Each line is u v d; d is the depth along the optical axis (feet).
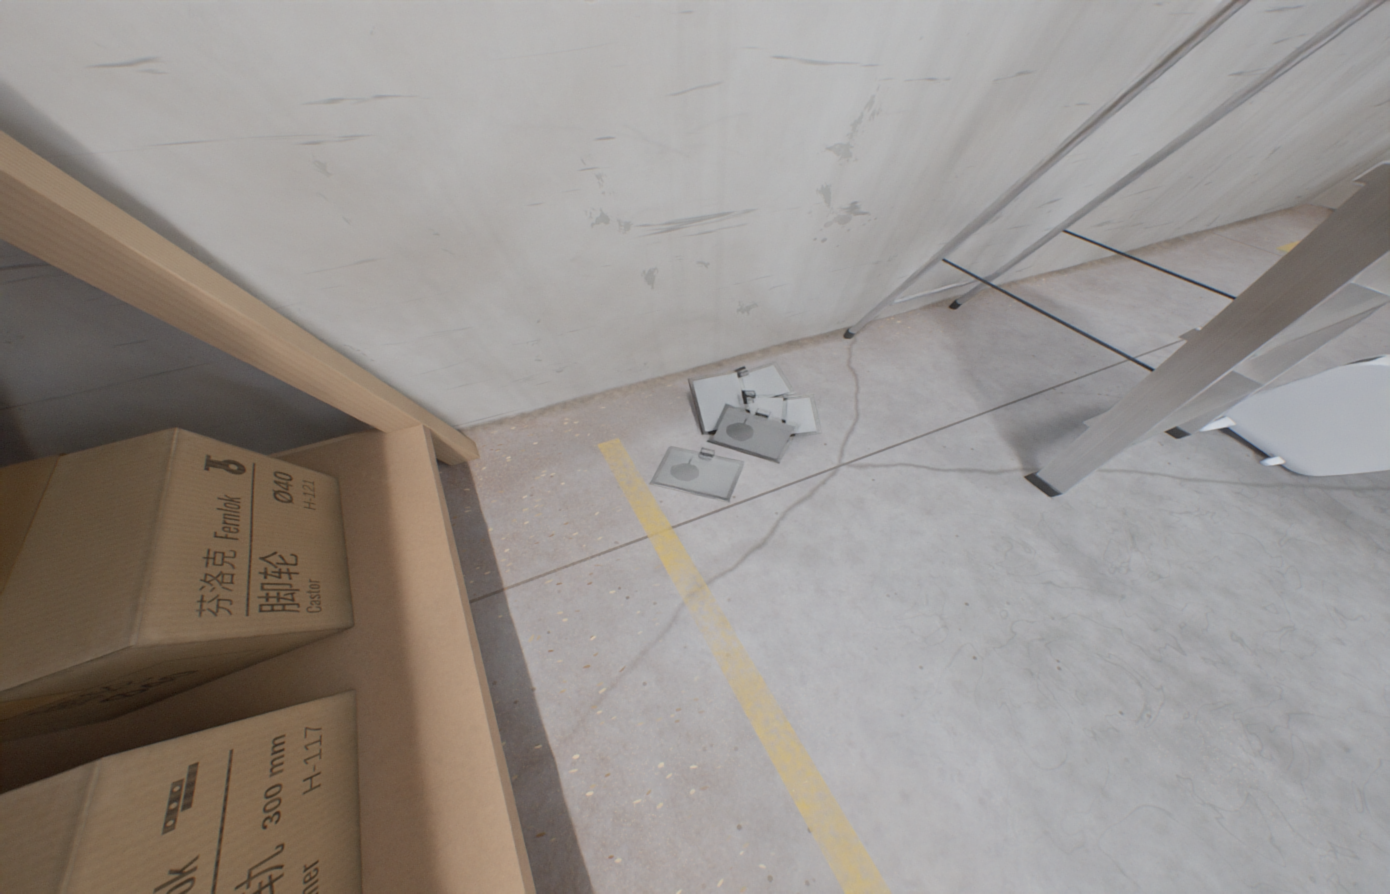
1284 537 2.283
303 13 0.963
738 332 2.916
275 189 1.235
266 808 0.965
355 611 1.501
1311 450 2.415
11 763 1.222
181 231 1.240
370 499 1.798
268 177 1.204
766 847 1.495
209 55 0.967
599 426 2.772
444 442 2.298
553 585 2.093
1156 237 4.307
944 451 2.653
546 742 1.686
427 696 1.335
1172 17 1.893
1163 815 1.555
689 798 1.579
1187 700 1.791
